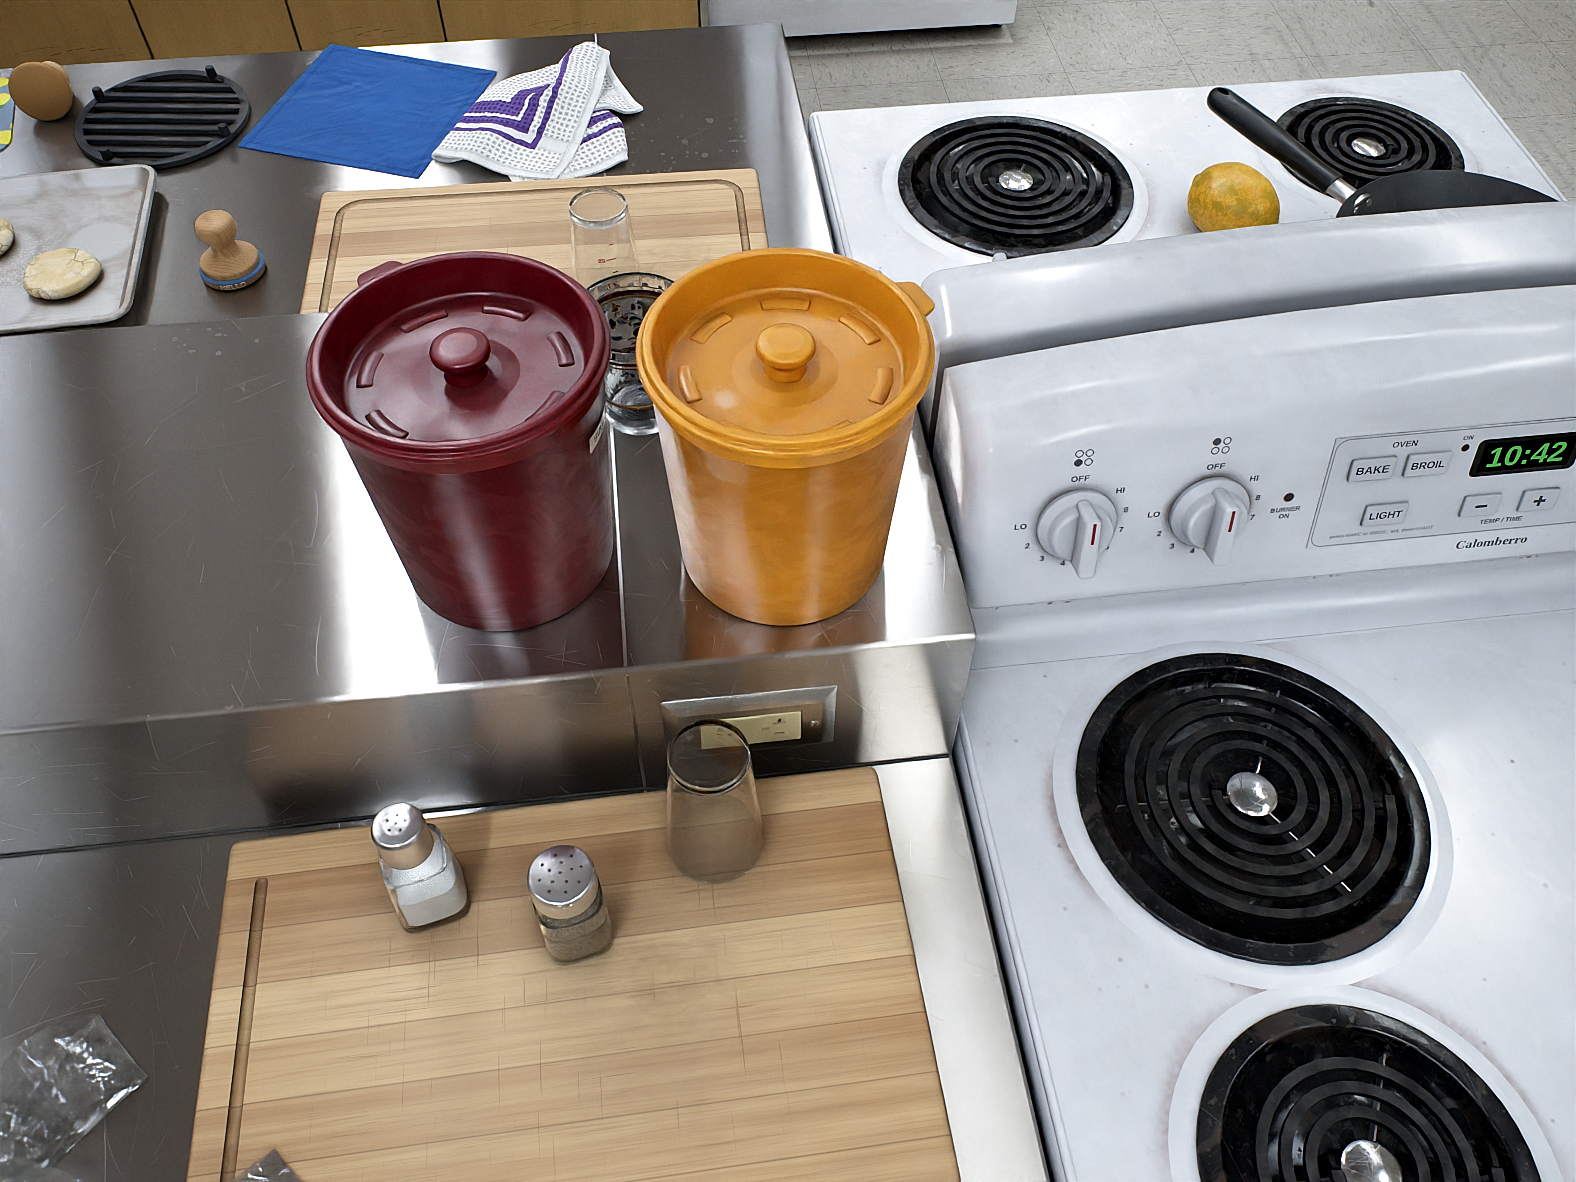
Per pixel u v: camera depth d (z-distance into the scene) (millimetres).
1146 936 840
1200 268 875
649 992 773
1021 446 808
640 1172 712
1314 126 1419
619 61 1469
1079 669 968
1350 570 903
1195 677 966
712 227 1218
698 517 747
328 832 836
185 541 849
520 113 1360
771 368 716
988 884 870
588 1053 751
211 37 2761
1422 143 1395
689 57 1475
